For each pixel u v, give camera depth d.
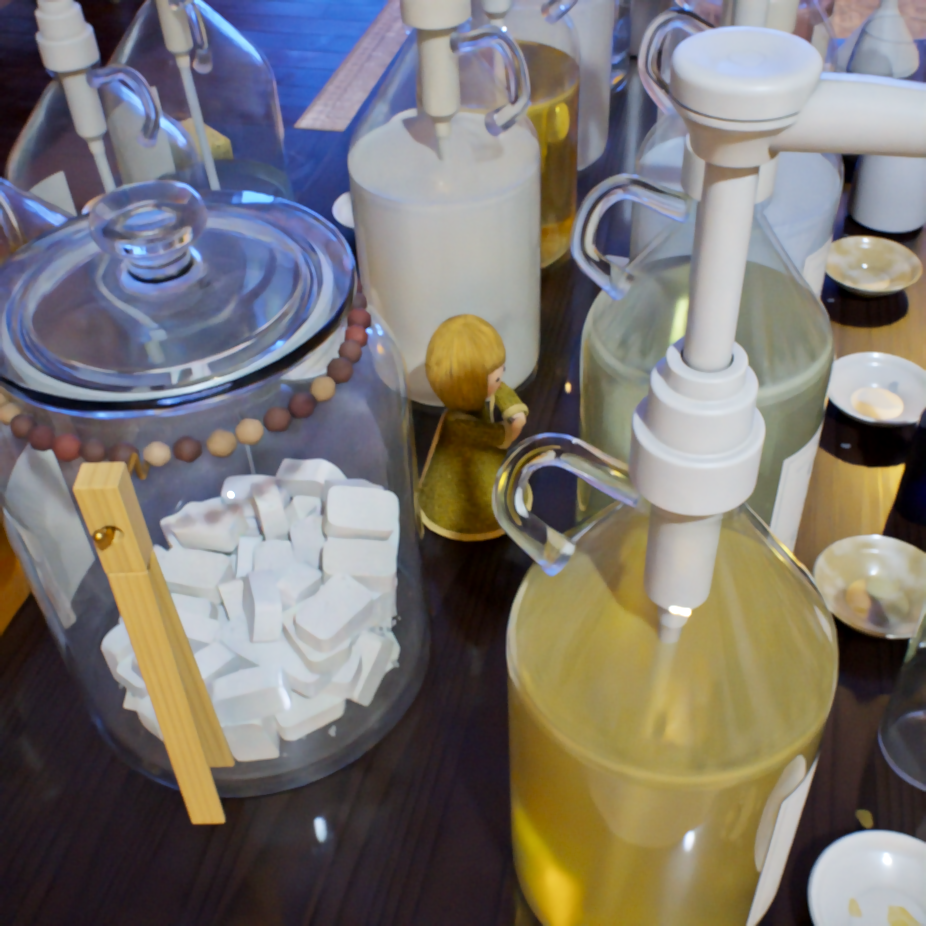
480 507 0.725
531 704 0.420
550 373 0.861
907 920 0.534
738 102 0.272
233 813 0.597
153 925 0.554
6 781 0.617
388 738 0.627
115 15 3.820
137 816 0.598
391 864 0.572
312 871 0.571
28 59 3.576
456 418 0.688
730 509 0.366
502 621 0.685
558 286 0.946
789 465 0.569
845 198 1.031
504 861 0.571
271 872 0.572
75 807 0.604
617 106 1.188
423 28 0.669
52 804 0.606
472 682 0.653
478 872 0.567
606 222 1.018
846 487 0.757
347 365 0.484
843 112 0.275
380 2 3.803
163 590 0.454
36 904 0.565
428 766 0.613
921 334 0.876
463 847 0.577
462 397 0.670
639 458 0.365
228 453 0.455
